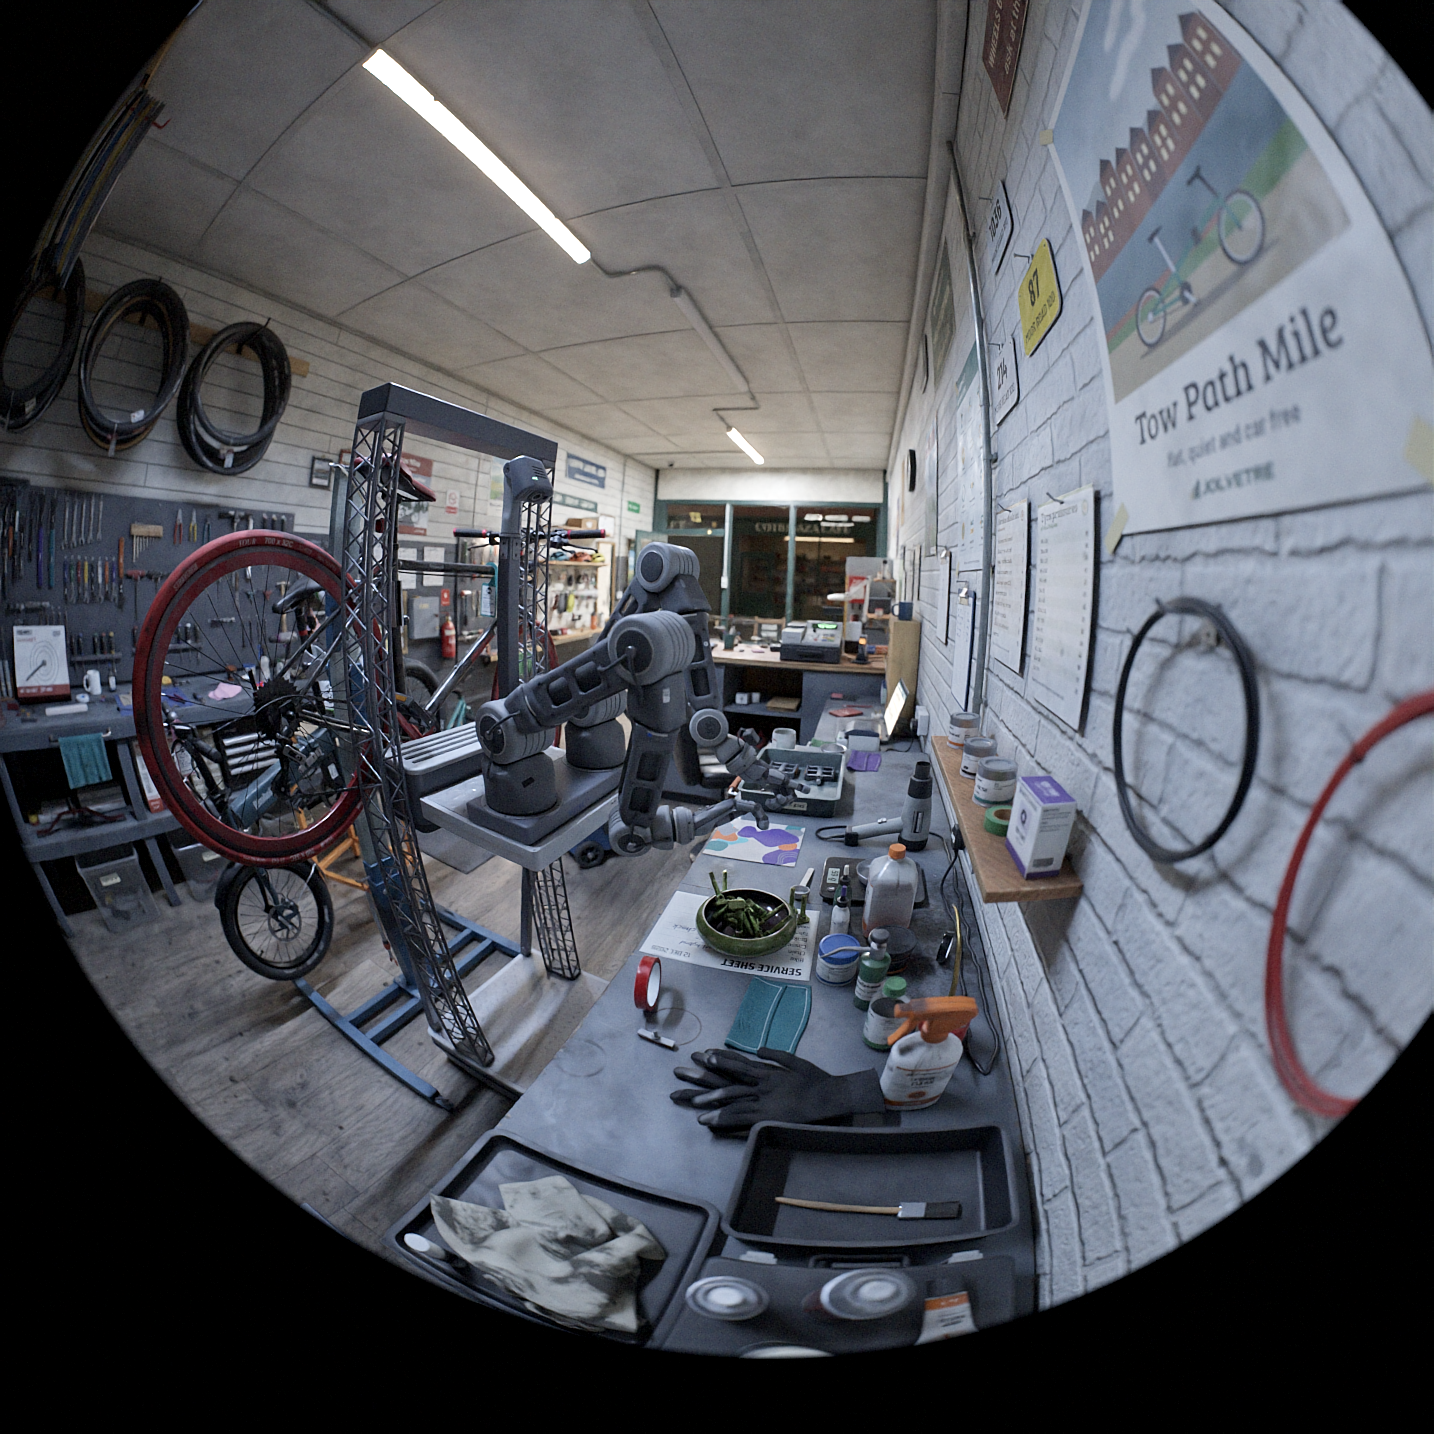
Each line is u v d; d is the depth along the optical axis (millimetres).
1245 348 217
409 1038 781
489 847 722
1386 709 98
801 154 1373
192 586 433
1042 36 341
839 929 711
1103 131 316
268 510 1867
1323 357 141
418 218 1458
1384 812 77
